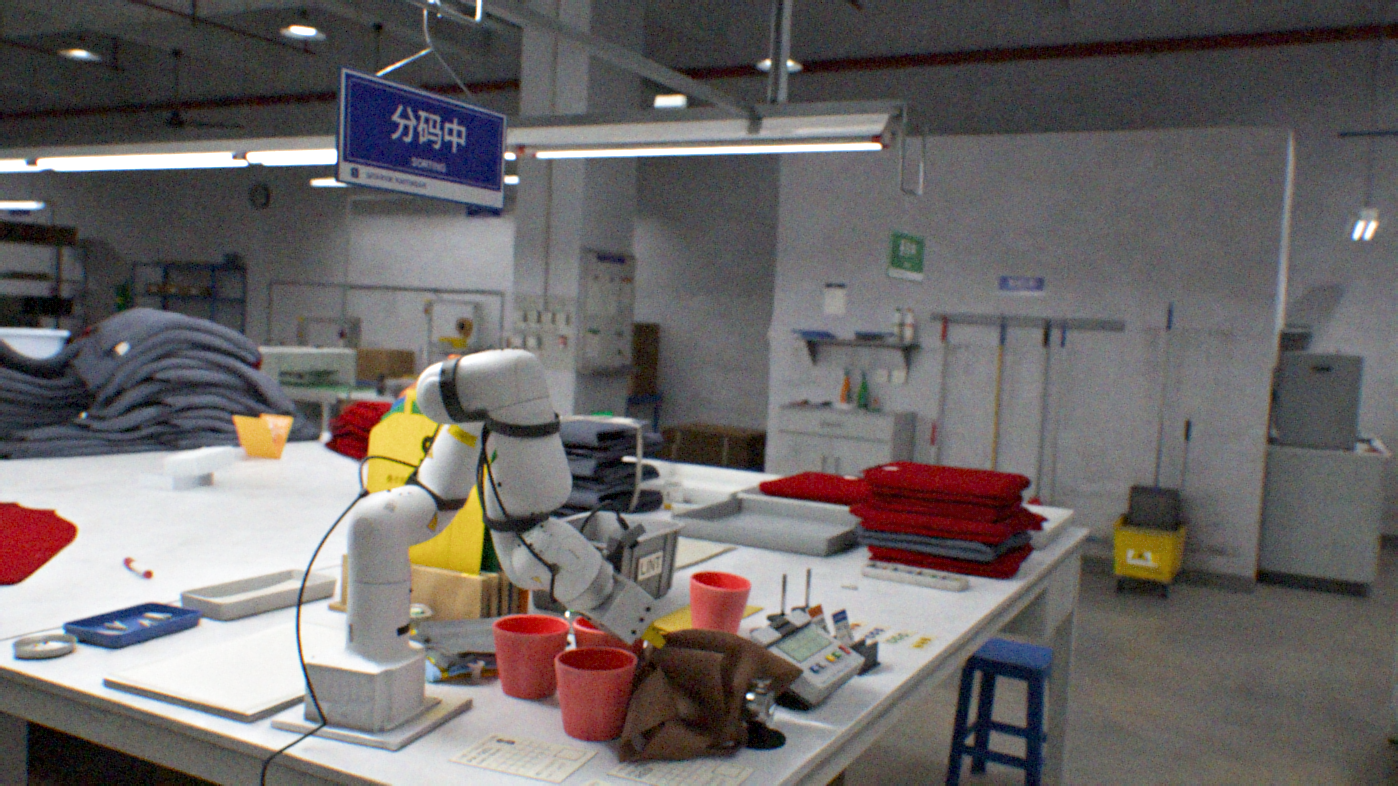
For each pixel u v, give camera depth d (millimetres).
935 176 7490
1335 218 8618
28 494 2965
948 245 7465
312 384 9969
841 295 7818
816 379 7927
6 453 3526
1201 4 8996
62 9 11317
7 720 1690
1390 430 8498
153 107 14458
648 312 11429
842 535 2741
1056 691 3255
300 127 4041
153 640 1780
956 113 9925
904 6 10107
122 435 3772
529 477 1372
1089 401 7087
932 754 3911
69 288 15687
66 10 11353
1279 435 6935
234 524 2712
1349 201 8572
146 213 14895
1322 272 8670
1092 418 7082
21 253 16161
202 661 1648
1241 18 8868
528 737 1455
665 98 3427
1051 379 7189
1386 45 8428
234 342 4149
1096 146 7017
